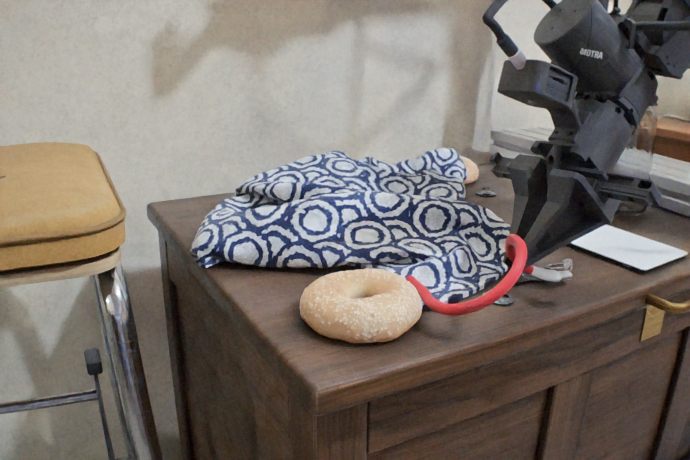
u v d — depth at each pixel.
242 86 0.854
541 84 0.447
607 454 0.621
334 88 0.922
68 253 0.410
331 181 0.642
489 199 0.776
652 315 0.572
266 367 0.473
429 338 0.430
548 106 0.483
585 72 0.488
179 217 0.687
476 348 0.425
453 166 0.819
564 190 0.467
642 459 0.670
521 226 0.500
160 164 0.827
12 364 0.791
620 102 0.491
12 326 0.780
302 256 0.535
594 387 0.568
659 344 0.610
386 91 0.966
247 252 0.541
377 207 0.564
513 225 0.504
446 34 0.991
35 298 0.787
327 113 0.927
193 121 0.834
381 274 0.468
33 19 0.700
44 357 0.812
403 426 0.446
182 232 0.638
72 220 0.412
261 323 0.449
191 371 0.741
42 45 0.714
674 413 0.663
